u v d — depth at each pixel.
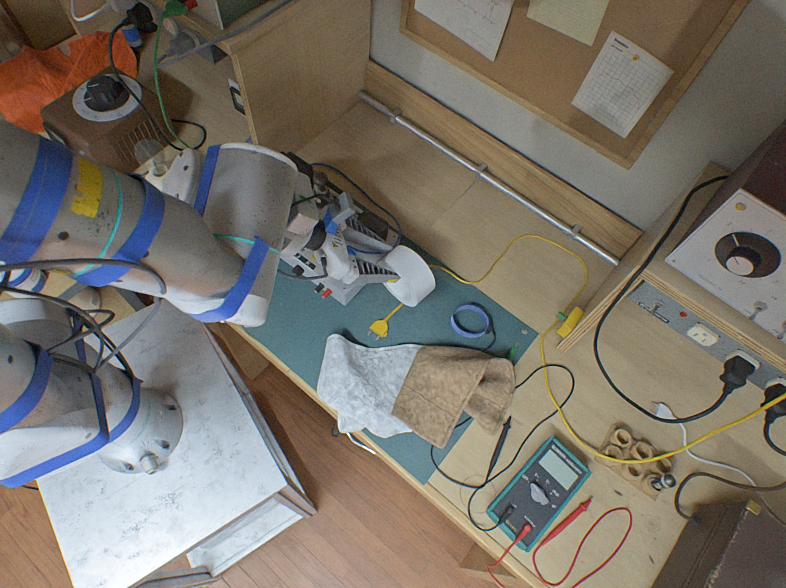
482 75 0.998
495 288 1.046
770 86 0.703
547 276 1.067
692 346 1.015
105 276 0.443
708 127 0.797
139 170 1.124
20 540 1.568
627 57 0.792
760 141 0.760
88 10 1.275
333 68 1.089
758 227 0.562
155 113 1.066
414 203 1.131
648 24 0.741
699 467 0.907
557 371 0.973
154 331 1.042
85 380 0.618
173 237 0.474
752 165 0.599
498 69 0.969
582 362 0.984
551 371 0.972
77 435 0.565
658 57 0.763
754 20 0.663
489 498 0.861
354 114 1.241
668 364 0.994
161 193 0.481
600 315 0.834
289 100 1.039
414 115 1.187
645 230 1.017
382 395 0.887
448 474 0.875
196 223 0.503
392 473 1.729
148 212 0.449
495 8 0.881
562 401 0.946
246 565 1.578
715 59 0.725
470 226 1.112
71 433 0.558
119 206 0.426
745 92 0.728
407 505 1.686
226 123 1.202
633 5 0.736
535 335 1.001
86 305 1.715
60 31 1.427
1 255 0.380
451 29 0.974
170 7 0.808
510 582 1.119
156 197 0.465
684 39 0.723
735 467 0.911
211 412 0.975
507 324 1.008
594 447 0.912
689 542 0.804
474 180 1.171
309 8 0.923
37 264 0.359
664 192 0.929
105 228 0.417
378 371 0.917
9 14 1.300
